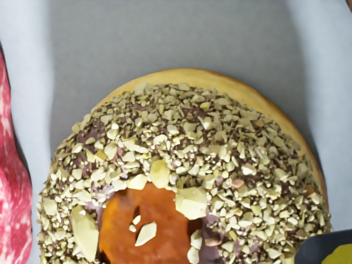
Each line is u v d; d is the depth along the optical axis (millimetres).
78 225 141
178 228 138
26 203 181
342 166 151
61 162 146
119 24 166
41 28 174
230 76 157
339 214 153
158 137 133
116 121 139
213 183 130
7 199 175
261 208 128
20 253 181
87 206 142
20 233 180
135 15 164
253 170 129
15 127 182
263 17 152
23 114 180
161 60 163
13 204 176
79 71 172
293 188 131
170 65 162
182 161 132
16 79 179
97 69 170
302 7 148
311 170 138
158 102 139
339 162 151
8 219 176
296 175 133
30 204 182
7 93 178
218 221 132
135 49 165
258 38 153
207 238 134
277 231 129
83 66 171
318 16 147
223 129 132
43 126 179
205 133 132
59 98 175
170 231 139
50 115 177
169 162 132
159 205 139
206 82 149
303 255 110
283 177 130
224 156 130
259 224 129
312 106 151
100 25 167
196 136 131
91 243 141
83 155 141
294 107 153
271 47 152
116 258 144
